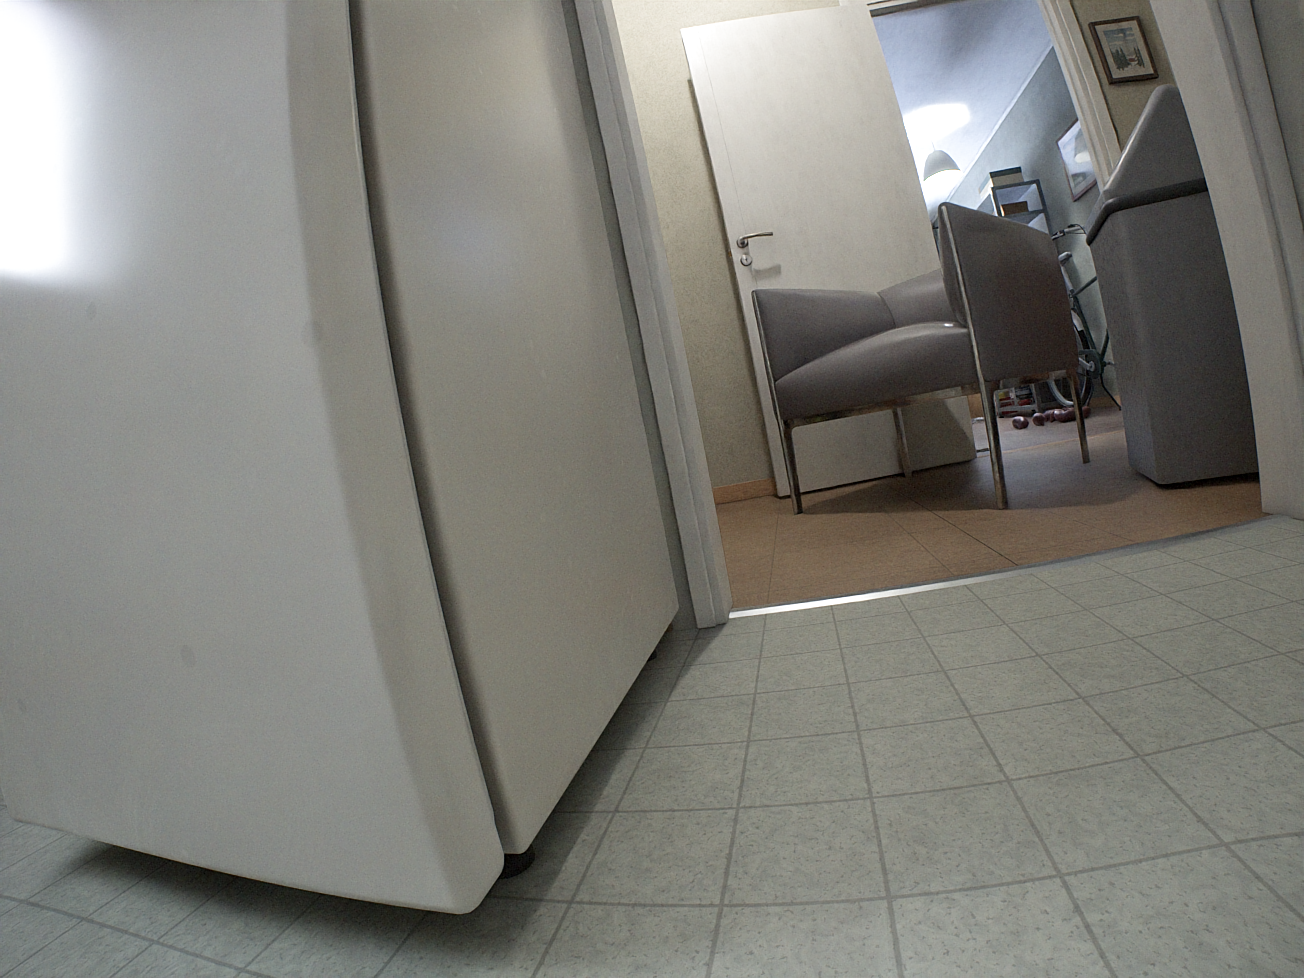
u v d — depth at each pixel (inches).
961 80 139.49
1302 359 24.58
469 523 13.72
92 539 12.62
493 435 15.61
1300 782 10.33
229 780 12.06
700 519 33.82
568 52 30.58
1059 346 58.21
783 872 13.18
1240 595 20.23
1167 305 38.81
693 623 34.50
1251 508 30.52
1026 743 15.77
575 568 19.43
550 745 15.42
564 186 25.58
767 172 86.03
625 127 32.81
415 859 10.83
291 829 11.68
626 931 12.15
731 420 97.29
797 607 34.19
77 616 13.16
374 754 10.78
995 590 29.47
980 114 160.05
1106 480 50.36
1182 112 35.41
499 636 14.07
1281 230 24.07
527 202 20.82
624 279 33.69
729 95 85.67
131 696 12.79
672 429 33.32
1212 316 37.01
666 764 19.61
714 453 98.45
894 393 55.97
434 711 11.13
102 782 13.74
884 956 9.95
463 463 13.92
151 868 16.03
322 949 12.31
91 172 11.77
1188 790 11.47
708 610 33.73
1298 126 22.59
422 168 14.02
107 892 14.71
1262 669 14.92
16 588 14.03
